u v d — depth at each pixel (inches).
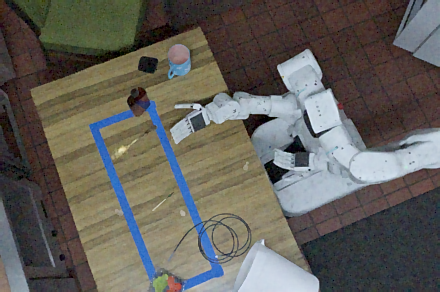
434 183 115.15
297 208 98.49
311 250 110.84
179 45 83.38
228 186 82.07
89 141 83.75
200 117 78.46
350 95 120.33
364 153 65.72
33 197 103.63
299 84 69.93
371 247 111.17
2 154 94.65
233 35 123.99
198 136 84.15
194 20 118.16
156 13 125.30
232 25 124.67
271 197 81.69
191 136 84.14
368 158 65.51
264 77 121.28
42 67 121.37
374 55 123.00
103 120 84.68
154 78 86.69
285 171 95.57
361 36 124.25
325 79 121.30
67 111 85.03
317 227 112.37
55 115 84.83
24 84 120.23
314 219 112.81
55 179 114.52
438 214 113.15
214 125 84.67
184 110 85.28
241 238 79.99
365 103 119.86
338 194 99.34
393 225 112.40
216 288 78.03
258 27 124.60
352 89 120.72
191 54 87.88
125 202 81.24
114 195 81.52
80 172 82.42
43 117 84.72
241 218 80.58
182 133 78.45
